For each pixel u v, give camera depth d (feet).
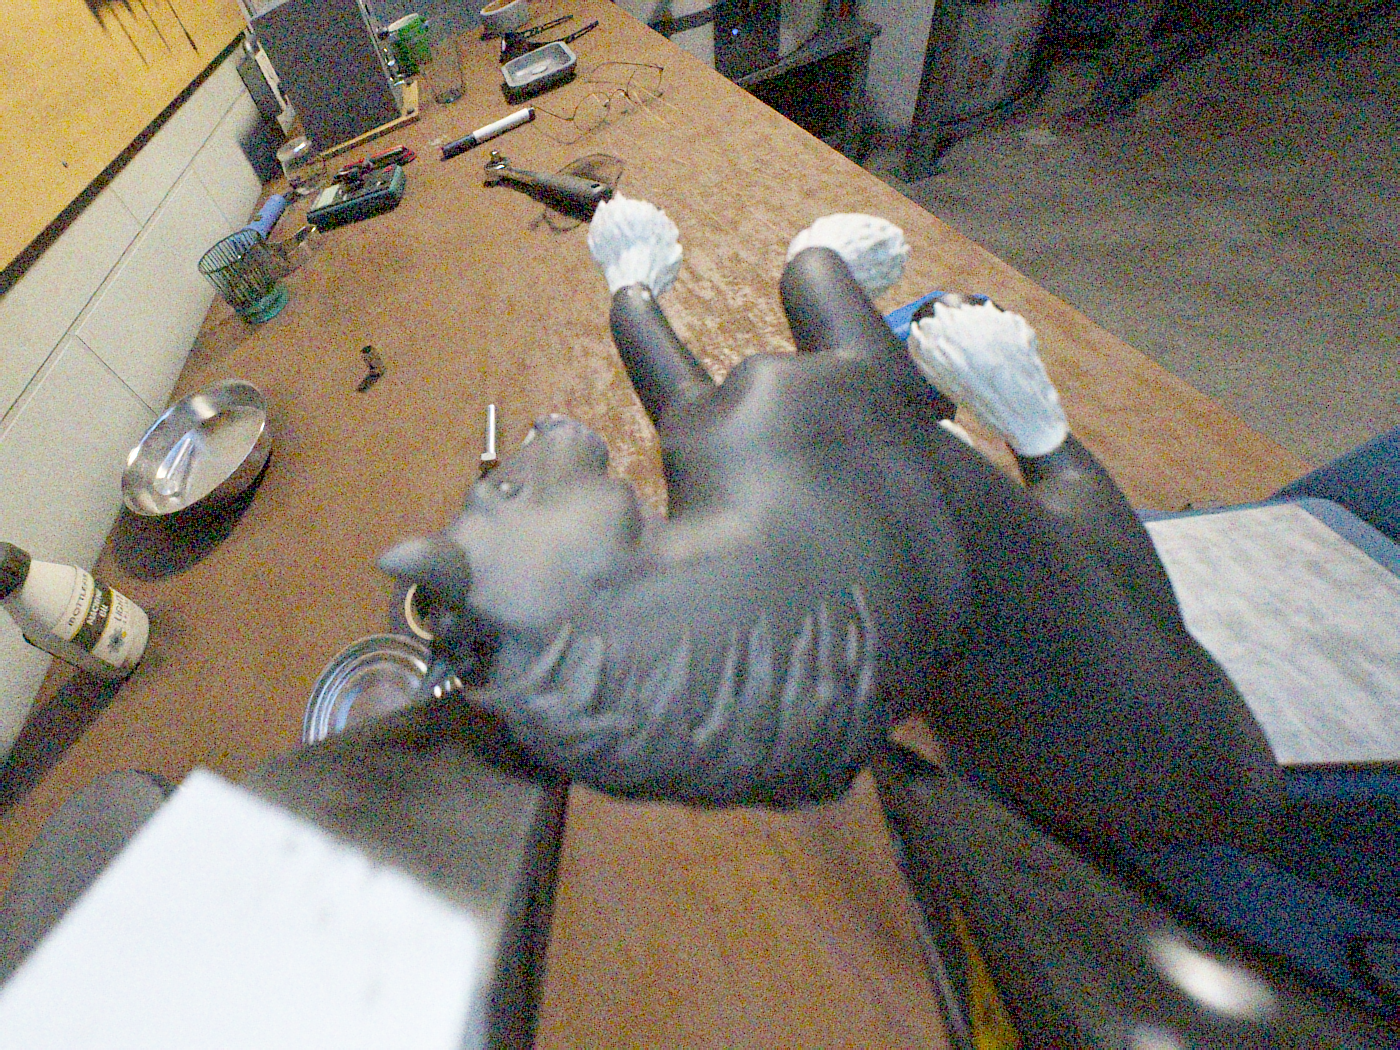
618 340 0.360
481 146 2.557
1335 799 0.414
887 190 1.366
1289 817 0.437
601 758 0.183
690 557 0.211
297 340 2.022
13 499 1.451
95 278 1.946
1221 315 3.349
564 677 0.193
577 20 3.254
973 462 0.257
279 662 1.149
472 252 1.951
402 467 1.385
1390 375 2.858
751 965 0.637
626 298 0.365
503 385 1.439
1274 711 0.436
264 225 2.783
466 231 2.070
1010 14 4.635
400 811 0.165
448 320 1.731
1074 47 5.416
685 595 0.202
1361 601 0.456
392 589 1.160
